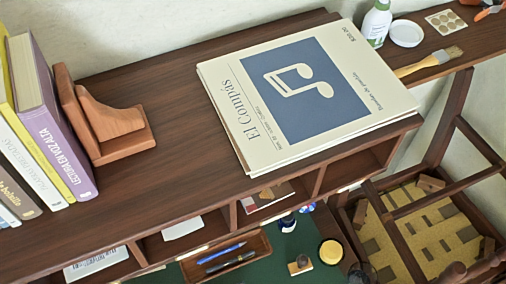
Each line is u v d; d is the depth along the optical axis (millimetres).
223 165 601
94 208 559
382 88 665
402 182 1385
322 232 1186
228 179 590
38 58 461
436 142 1310
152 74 687
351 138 633
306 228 1191
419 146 1538
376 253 1240
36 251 525
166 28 680
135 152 603
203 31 719
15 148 435
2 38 452
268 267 1128
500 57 1071
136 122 590
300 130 616
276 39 713
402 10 910
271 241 1167
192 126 635
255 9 730
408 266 956
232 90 653
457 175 1392
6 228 539
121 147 590
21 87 423
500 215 1260
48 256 522
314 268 1130
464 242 1276
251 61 685
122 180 583
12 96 416
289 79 668
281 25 764
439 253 1247
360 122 627
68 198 551
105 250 537
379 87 666
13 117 406
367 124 625
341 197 1238
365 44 716
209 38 738
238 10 715
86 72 678
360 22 882
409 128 652
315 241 1171
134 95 663
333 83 667
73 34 612
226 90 652
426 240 1270
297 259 1072
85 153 585
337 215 1276
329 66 686
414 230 1293
